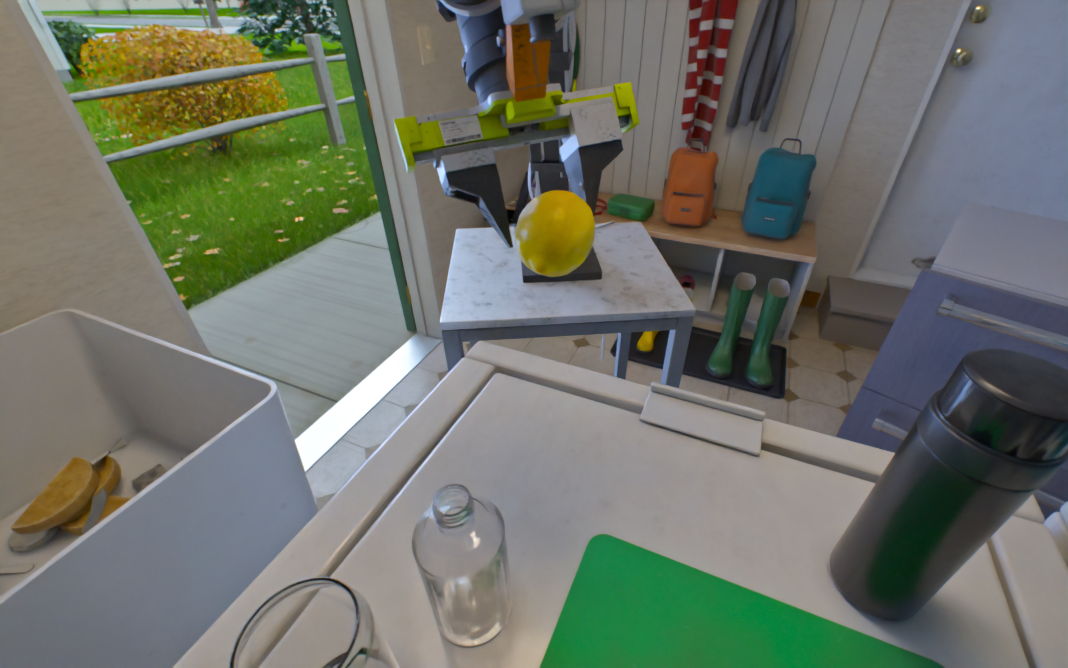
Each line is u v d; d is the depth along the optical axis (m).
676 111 2.219
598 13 2.130
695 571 0.423
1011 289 0.983
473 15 0.313
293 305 2.501
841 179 2.112
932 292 1.047
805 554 0.439
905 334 1.120
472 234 0.995
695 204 2.083
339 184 4.026
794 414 1.842
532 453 0.536
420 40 1.642
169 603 0.630
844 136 2.022
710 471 0.516
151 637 0.619
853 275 2.310
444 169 0.327
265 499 0.736
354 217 3.410
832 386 1.974
